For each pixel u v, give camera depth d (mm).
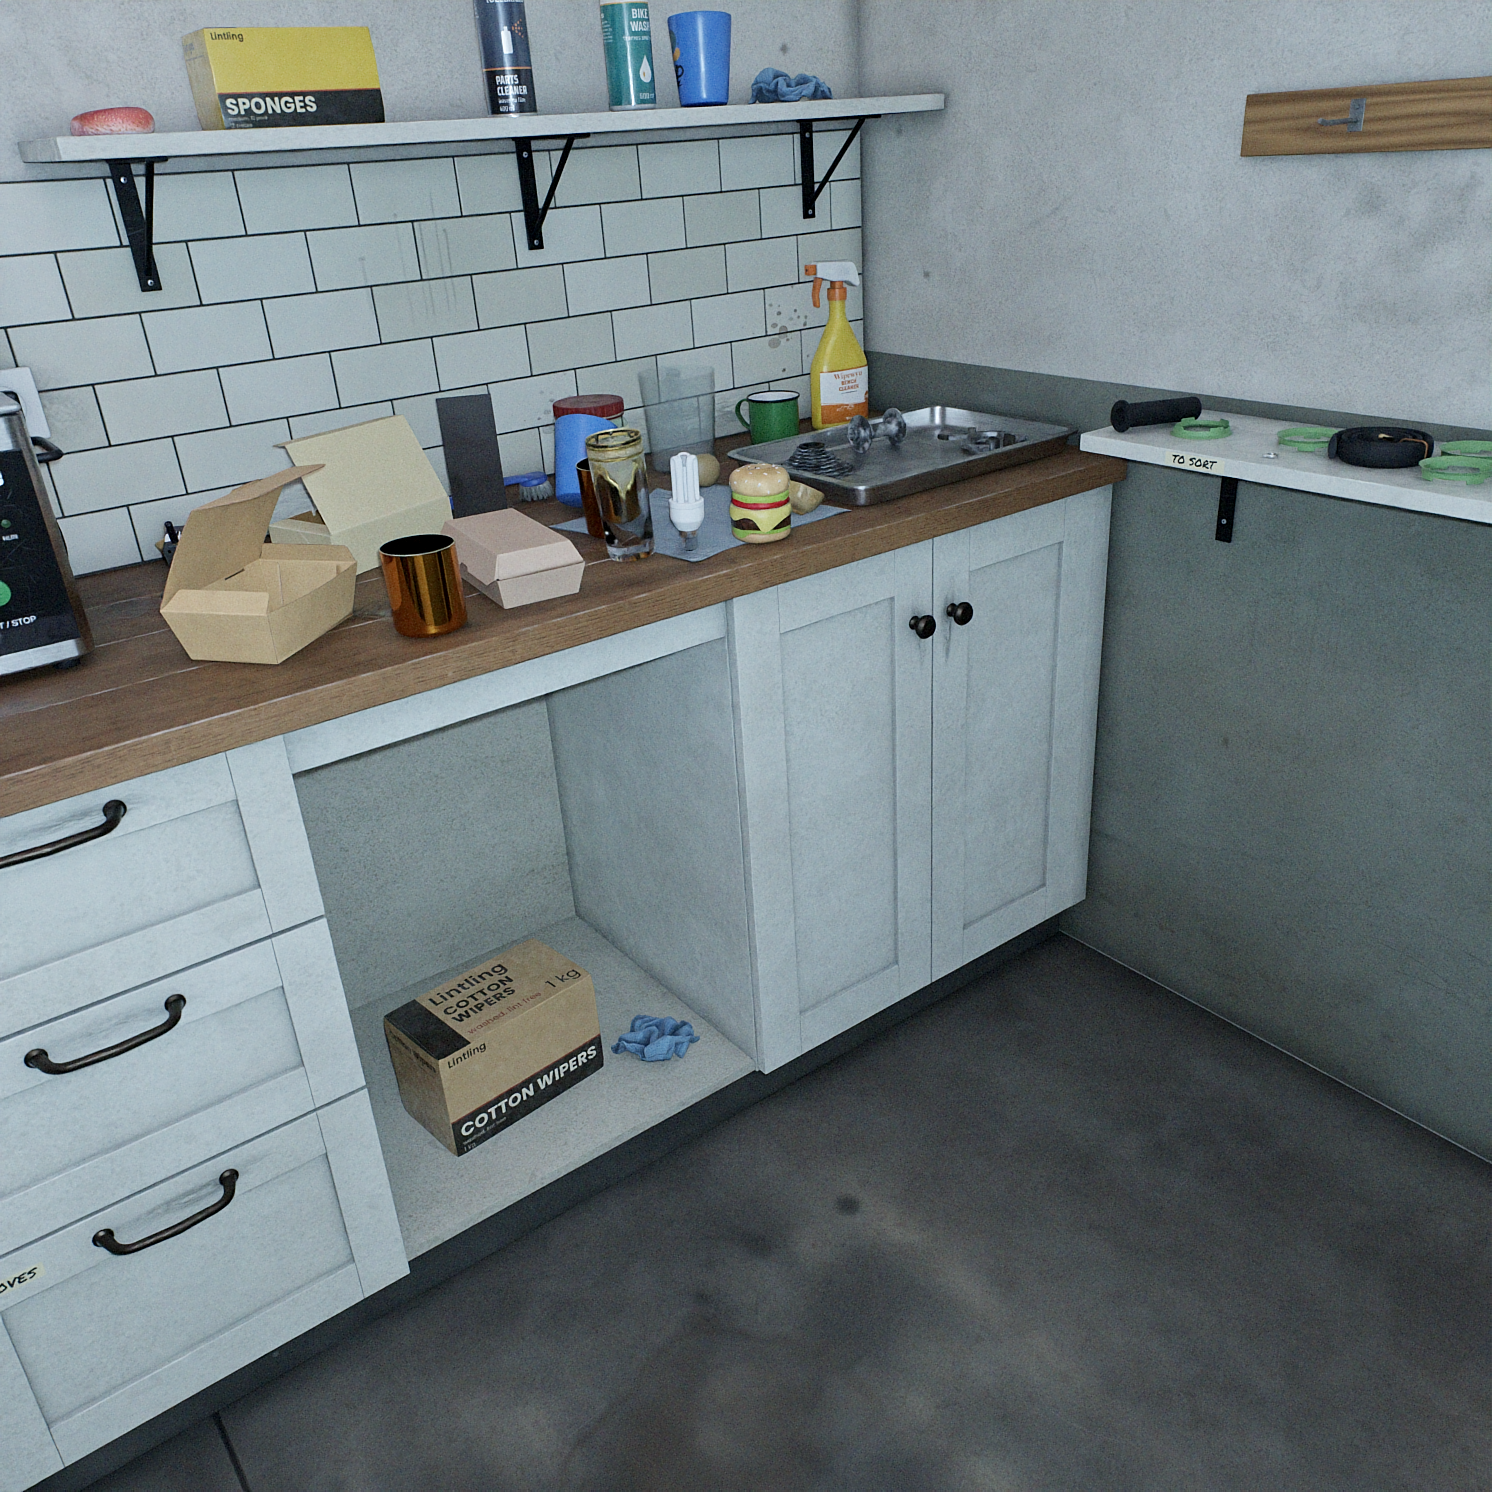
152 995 1300
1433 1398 1509
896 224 2176
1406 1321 1603
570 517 1799
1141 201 1796
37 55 1477
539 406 1973
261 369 1715
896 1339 1616
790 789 1768
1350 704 1775
